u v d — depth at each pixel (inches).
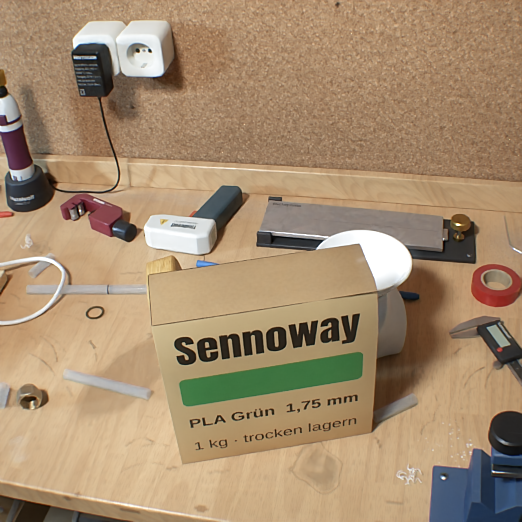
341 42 39.55
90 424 33.04
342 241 34.45
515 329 35.78
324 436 31.37
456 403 32.61
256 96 42.70
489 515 25.50
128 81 43.71
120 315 38.41
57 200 46.89
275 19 39.46
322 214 42.51
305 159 44.74
